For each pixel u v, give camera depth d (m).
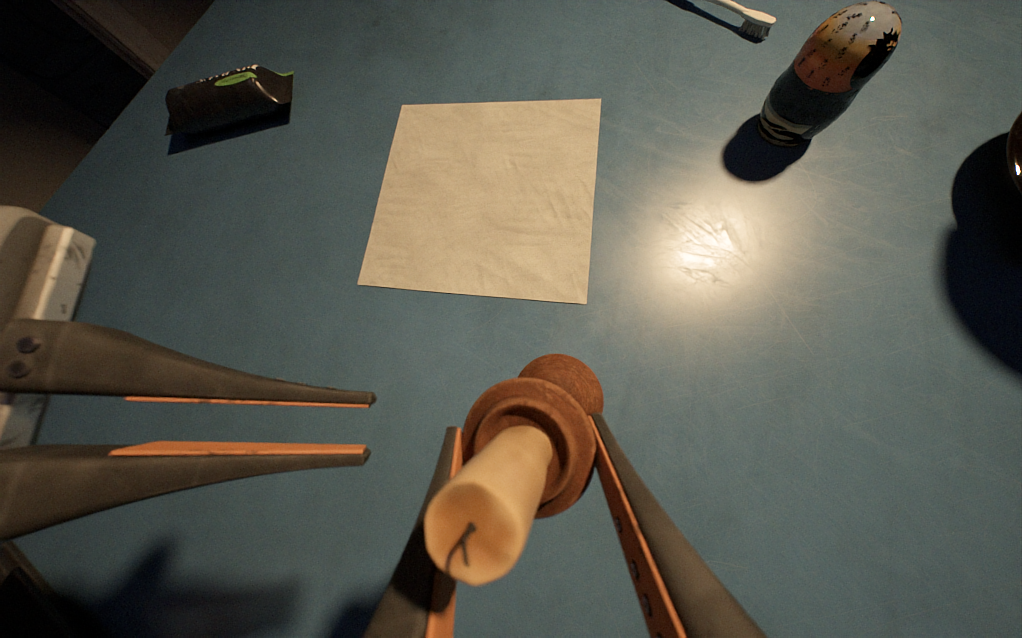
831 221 0.324
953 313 0.288
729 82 0.383
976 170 0.315
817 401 0.287
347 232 0.414
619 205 0.365
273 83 0.457
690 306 0.325
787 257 0.322
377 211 0.414
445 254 0.382
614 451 0.096
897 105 0.344
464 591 0.292
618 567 0.279
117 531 0.359
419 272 0.382
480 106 0.431
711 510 0.279
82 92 1.655
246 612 0.317
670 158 0.370
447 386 0.343
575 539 0.289
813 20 0.386
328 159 0.451
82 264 0.109
